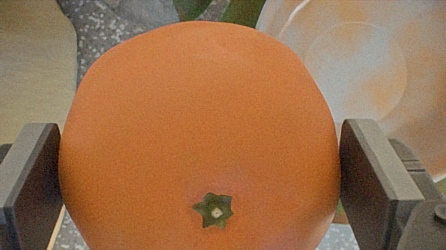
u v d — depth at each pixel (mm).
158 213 113
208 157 111
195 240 116
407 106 368
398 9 363
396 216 104
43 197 120
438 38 359
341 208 368
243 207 116
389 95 371
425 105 363
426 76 365
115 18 380
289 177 117
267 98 113
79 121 118
